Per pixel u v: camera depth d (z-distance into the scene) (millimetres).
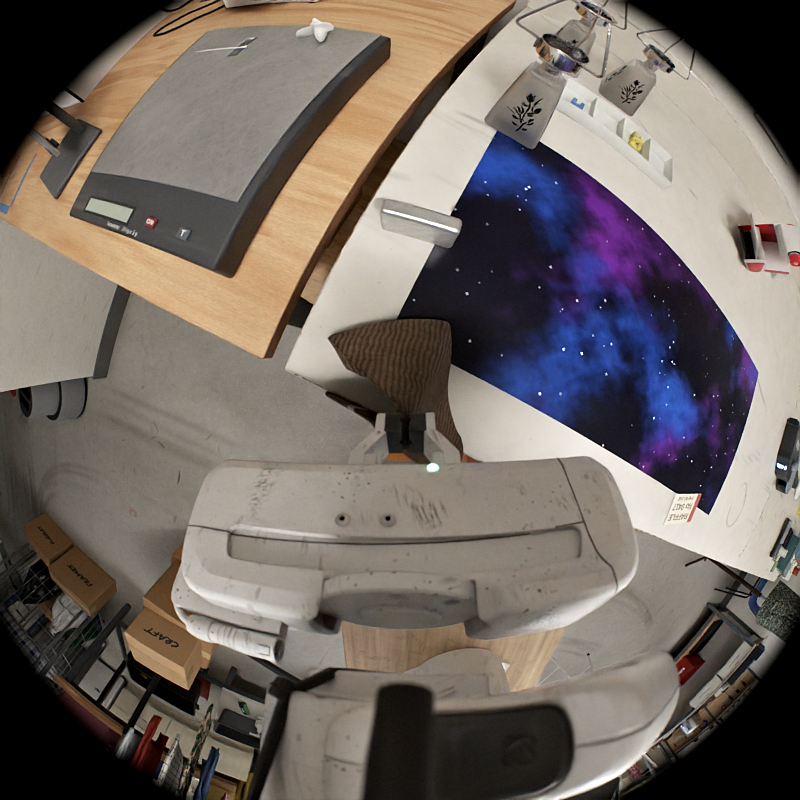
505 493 127
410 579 88
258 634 92
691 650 1484
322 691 64
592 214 245
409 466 143
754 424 300
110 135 190
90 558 1223
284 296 246
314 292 819
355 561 109
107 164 168
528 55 208
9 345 447
